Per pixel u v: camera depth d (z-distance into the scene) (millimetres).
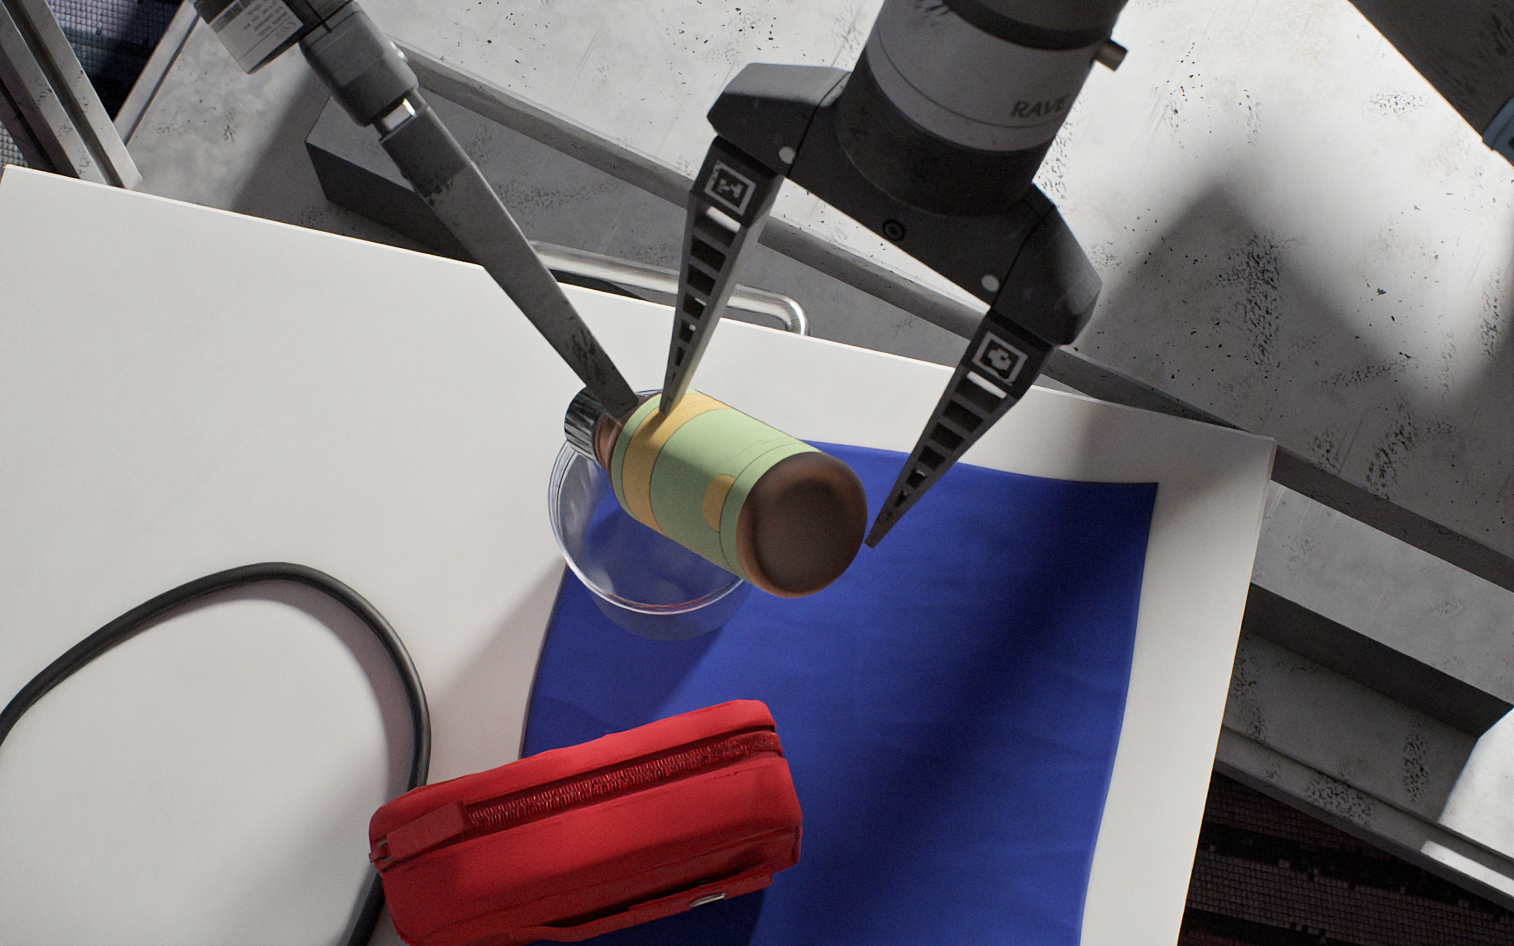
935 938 1293
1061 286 1019
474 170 1073
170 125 2069
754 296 1420
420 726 1306
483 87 1435
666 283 1422
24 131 1913
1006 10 942
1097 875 1299
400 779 1311
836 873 1299
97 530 1337
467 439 1344
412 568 1332
